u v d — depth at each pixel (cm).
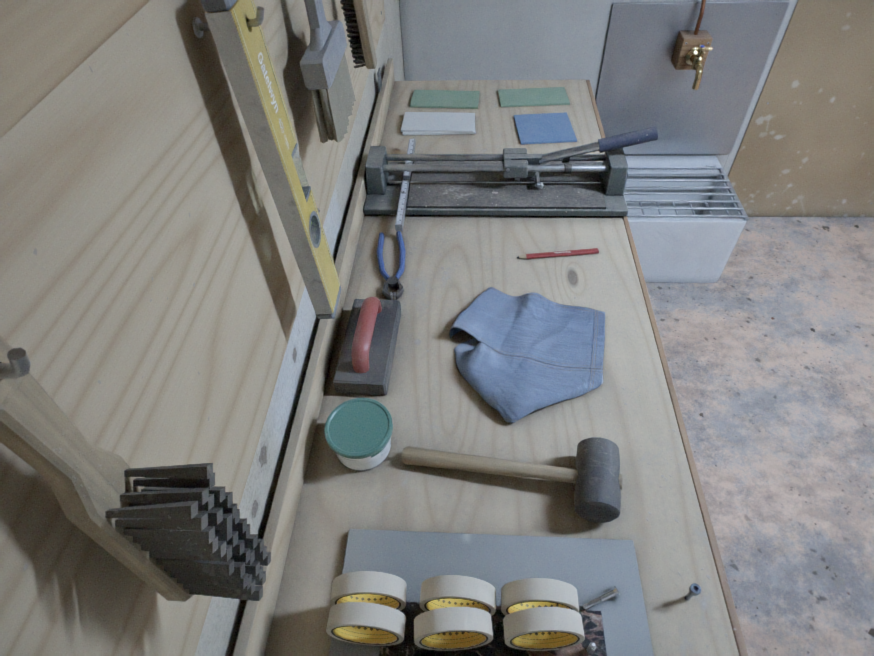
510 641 67.1
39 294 34.1
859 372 203.5
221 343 59.0
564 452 90.1
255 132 57.0
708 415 193.6
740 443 186.1
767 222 261.3
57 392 35.7
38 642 34.5
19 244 32.5
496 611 73.6
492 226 128.8
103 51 39.5
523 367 99.9
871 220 259.9
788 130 232.2
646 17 203.3
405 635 72.1
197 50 52.8
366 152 138.4
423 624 65.7
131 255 43.2
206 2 48.2
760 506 171.7
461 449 91.0
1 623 31.7
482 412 95.6
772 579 157.6
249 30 52.8
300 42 83.7
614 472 81.6
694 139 236.8
